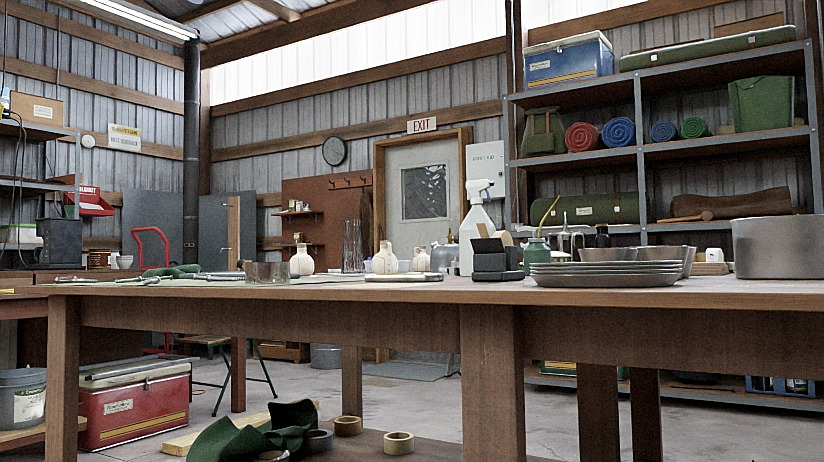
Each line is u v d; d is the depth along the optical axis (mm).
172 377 3166
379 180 5289
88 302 1473
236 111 6455
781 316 685
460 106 4950
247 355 5652
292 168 6013
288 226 5924
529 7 4697
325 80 5777
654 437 1839
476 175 4673
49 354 1489
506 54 4593
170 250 6140
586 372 1363
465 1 5016
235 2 5873
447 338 921
